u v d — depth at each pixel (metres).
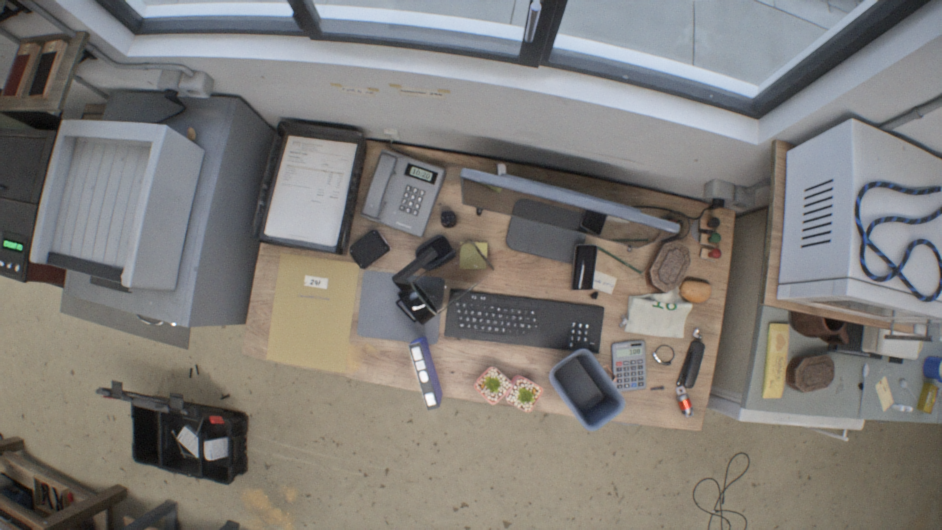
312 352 1.555
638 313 1.539
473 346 1.564
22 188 1.341
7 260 1.320
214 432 2.237
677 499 2.255
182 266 1.296
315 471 2.263
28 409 2.266
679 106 1.088
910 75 0.599
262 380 2.287
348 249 1.580
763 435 2.272
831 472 2.257
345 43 1.096
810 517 2.242
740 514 2.241
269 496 2.253
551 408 1.553
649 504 2.254
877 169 0.752
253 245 1.650
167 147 1.114
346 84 1.210
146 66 1.131
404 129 1.504
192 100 1.324
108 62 1.093
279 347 1.556
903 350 1.129
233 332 2.300
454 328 1.553
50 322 2.298
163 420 2.123
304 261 1.572
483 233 1.584
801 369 1.334
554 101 1.124
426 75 1.099
